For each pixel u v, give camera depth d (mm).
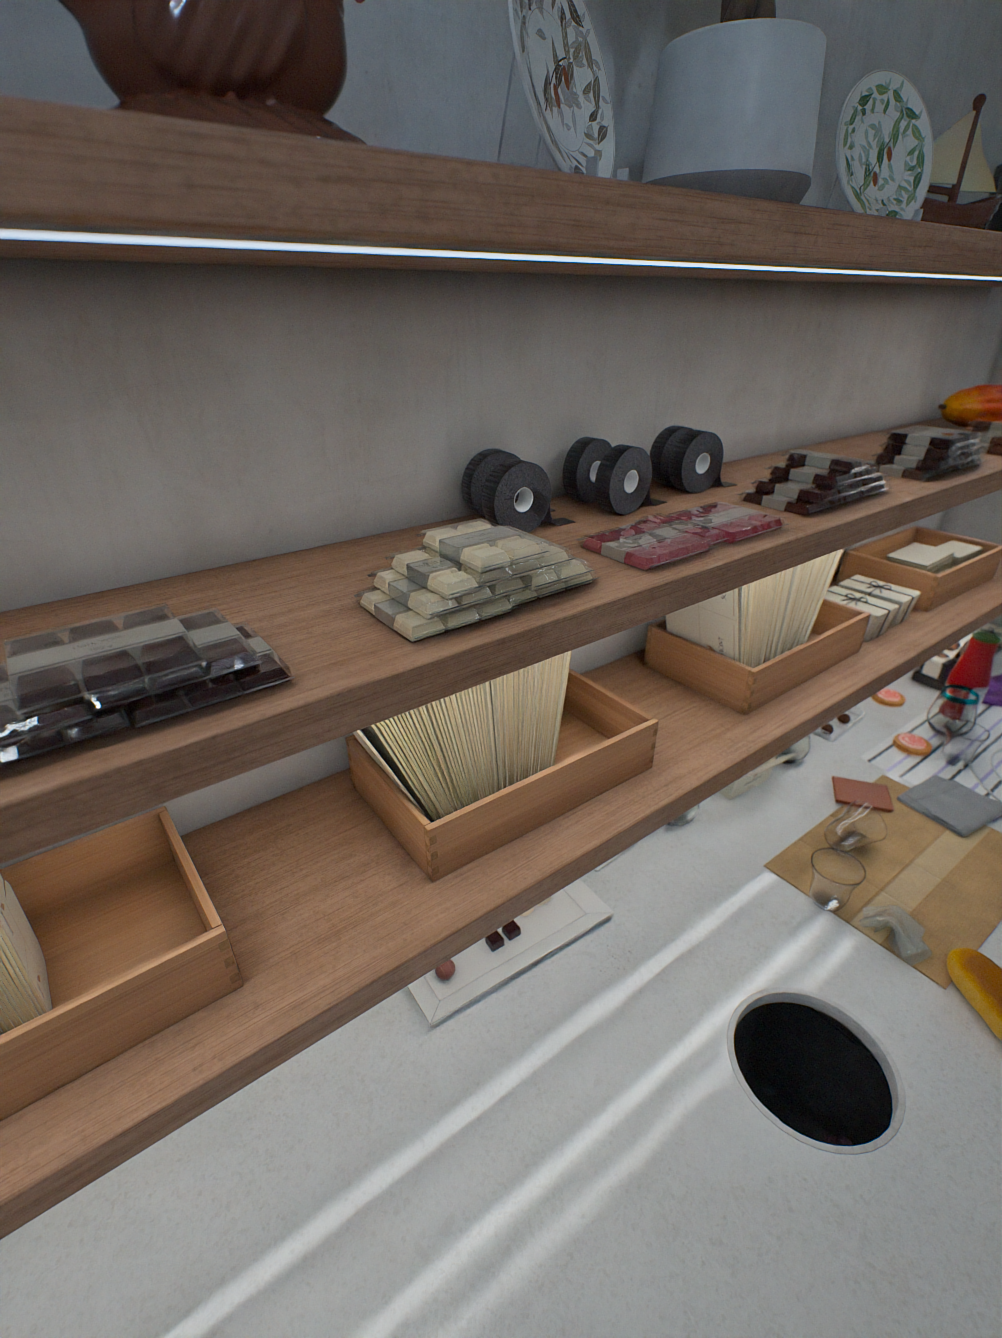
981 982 879
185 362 597
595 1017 895
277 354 640
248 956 636
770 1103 1076
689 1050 854
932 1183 724
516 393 823
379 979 617
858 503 889
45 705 377
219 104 382
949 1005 907
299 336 646
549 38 525
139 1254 673
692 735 959
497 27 643
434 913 680
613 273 771
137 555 636
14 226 293
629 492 835
